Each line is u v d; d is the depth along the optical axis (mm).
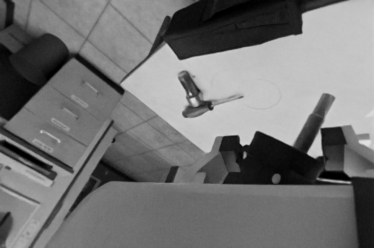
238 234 74
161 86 447
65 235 97
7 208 1582
